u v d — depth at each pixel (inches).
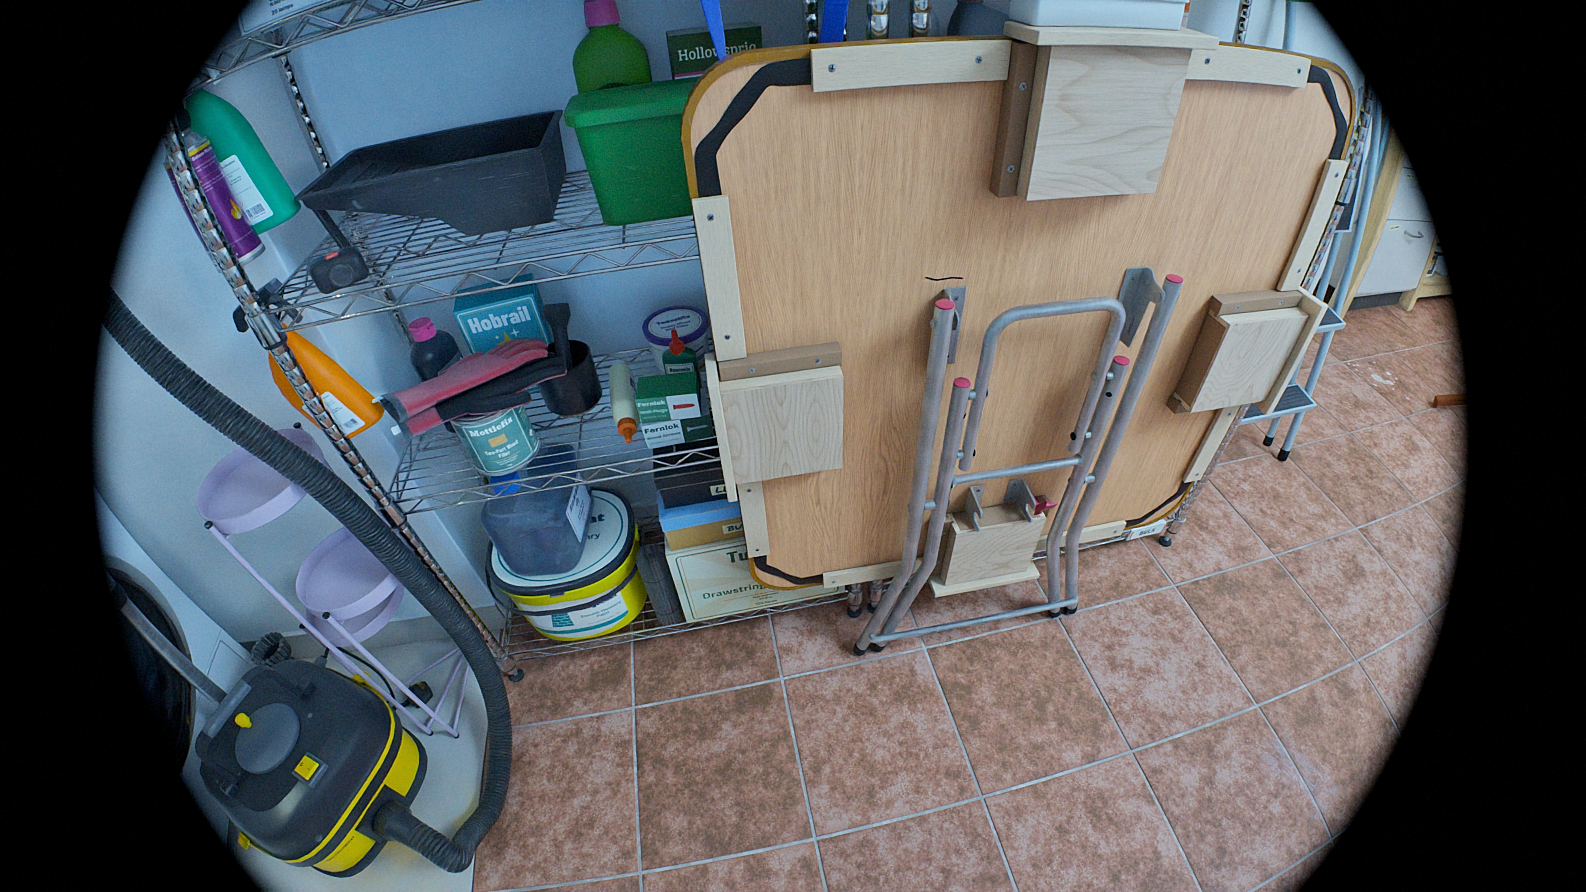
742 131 24.31
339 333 35.34
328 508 31.82
